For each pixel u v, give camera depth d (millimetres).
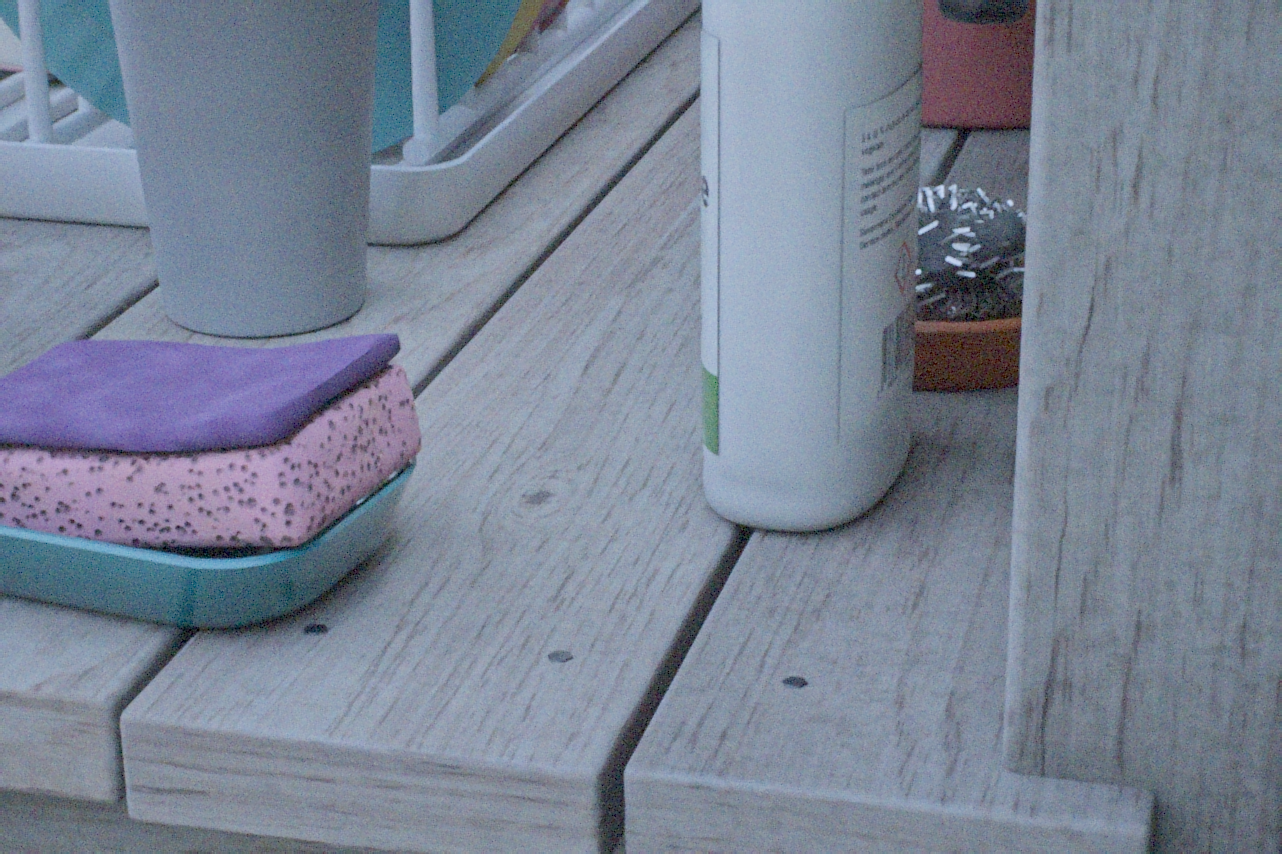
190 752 589
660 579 653
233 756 586
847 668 607
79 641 624
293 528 608
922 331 755
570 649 618
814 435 663
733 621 630
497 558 665
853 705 590
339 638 624
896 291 674
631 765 567
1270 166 501
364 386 640
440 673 607
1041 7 502
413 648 619
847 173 641
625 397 768
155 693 599
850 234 647
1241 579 532
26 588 636
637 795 567
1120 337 521
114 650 619
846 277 651
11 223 931
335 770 581
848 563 660
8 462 635
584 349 806
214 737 586
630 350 805
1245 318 513
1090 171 510
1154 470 529
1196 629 539
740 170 642
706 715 587
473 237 911
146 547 659
